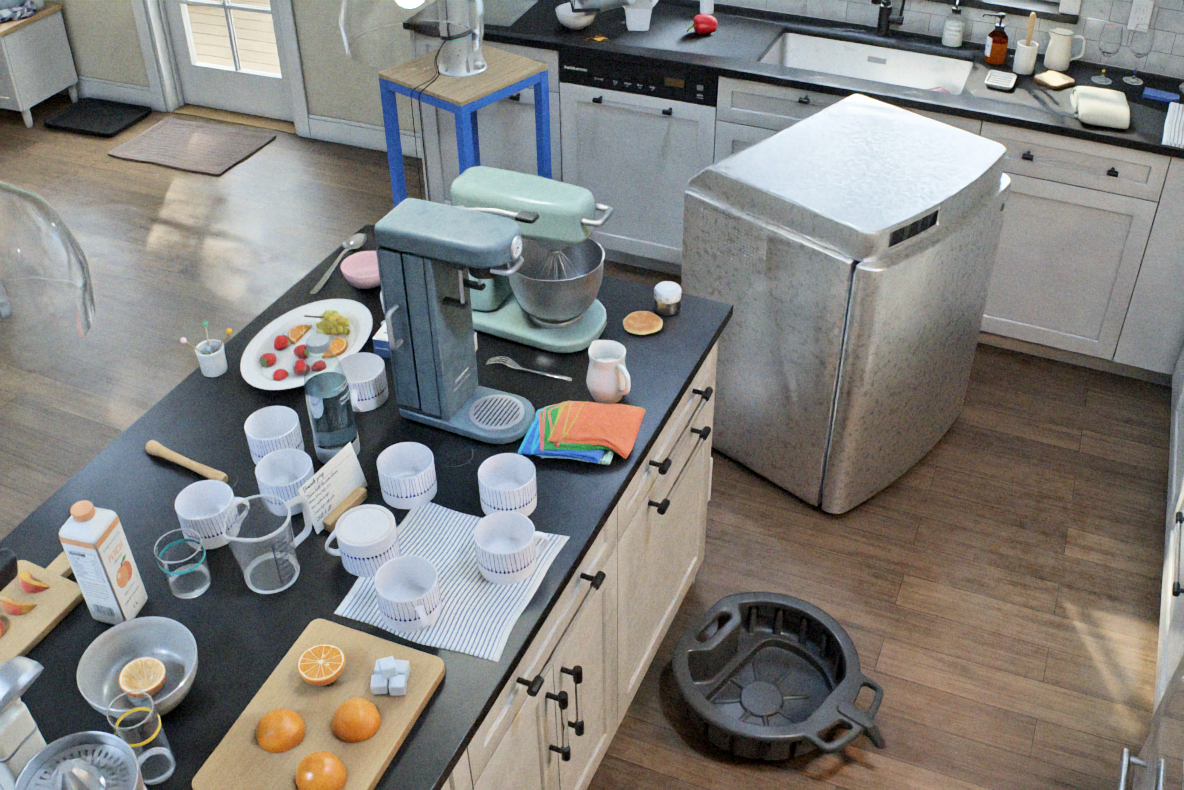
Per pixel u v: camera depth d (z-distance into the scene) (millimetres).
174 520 2103
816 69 4227
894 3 4089
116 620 1884
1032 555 3280
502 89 3666
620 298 2695
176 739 1713
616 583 2388
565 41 4039
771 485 3535
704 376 2692
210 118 5774
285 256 4656
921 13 4070
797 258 3020
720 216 3155
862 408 3144
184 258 4655
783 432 3360
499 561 1938
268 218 4915
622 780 2703
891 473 3444
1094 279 3741
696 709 2682
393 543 1985
